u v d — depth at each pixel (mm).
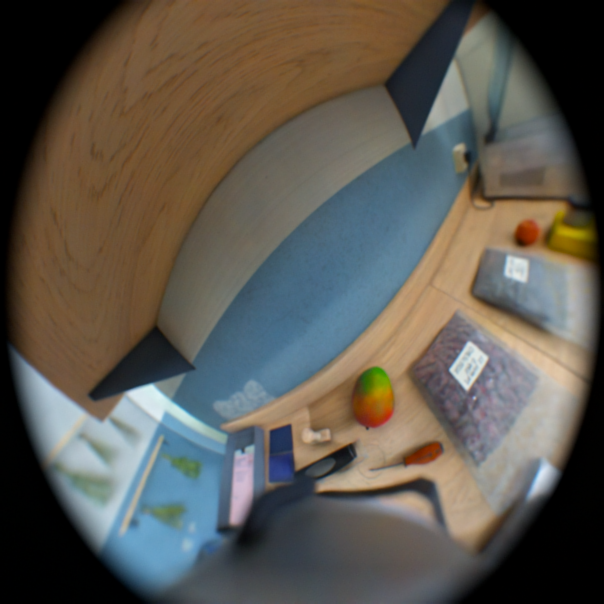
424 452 72
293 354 269
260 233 182
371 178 174
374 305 266
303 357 277
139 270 74
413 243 234
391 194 188
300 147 144
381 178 175
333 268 221
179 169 60
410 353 219
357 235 208
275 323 236
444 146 137
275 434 303
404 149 151
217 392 288
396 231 217
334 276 226
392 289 263
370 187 180
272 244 191
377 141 146
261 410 310
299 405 317
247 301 213
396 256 236
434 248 227
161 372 143
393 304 254
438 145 138
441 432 76
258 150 135
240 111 62
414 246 237
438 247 229
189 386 269
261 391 302
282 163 151
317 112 121
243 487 170
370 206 193
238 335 232
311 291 228
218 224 163
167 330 196
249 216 170
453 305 172
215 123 55
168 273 149
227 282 196
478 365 64
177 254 150
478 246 141
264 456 251
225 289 199
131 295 71
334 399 291
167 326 193
